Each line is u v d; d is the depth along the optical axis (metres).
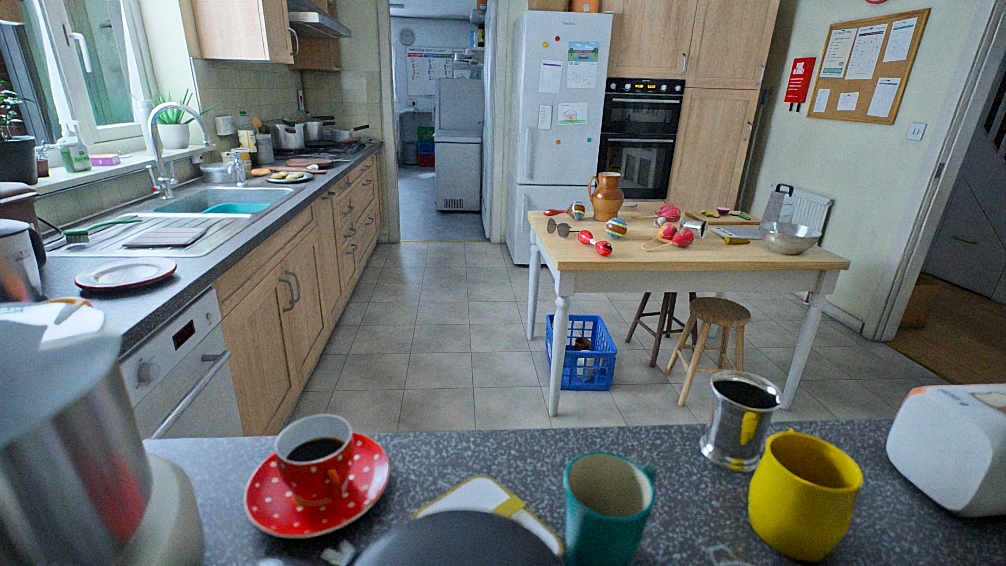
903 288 2.721
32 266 0.915
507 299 3.254
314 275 2.218
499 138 4.066
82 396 0.315
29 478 0.282
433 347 2.626
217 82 2.441
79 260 1.212
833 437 0.662
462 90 5.784
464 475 0.578
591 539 0.425
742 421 0.573
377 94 3.868
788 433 0.518
